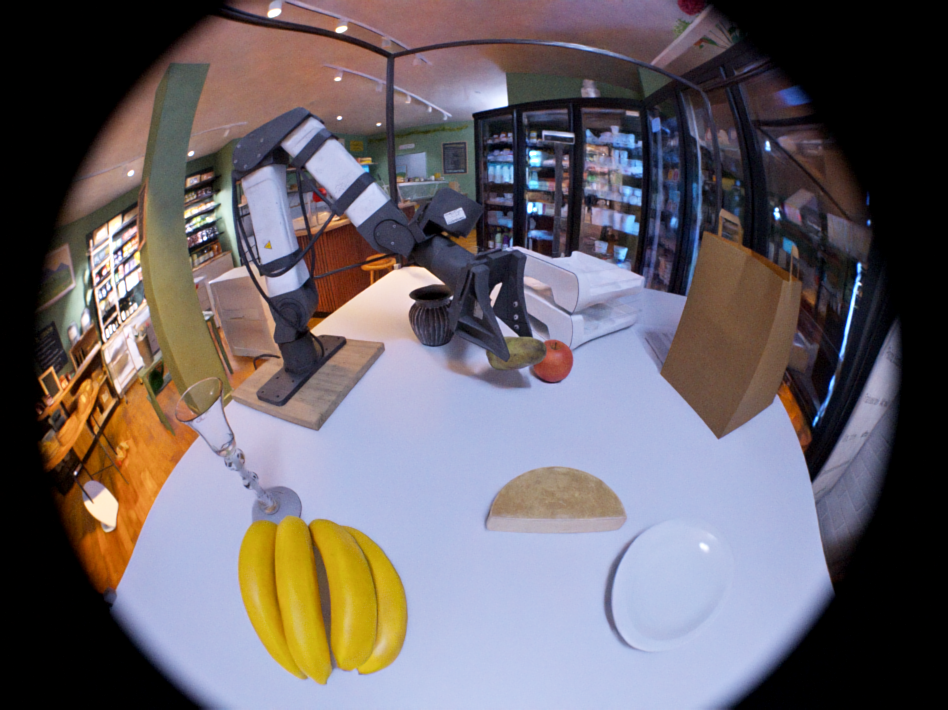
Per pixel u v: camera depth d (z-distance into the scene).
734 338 0.288
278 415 0.398
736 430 0.336
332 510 0.285
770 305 0.211
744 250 0.372
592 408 0.413
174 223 0.946
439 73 2.392
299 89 1.857
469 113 4.717
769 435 0.304
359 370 0.479
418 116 4.726
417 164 7.603
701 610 0.130
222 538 0.220
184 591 0.116
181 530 0.200
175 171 0.729
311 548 0.182
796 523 0.132
